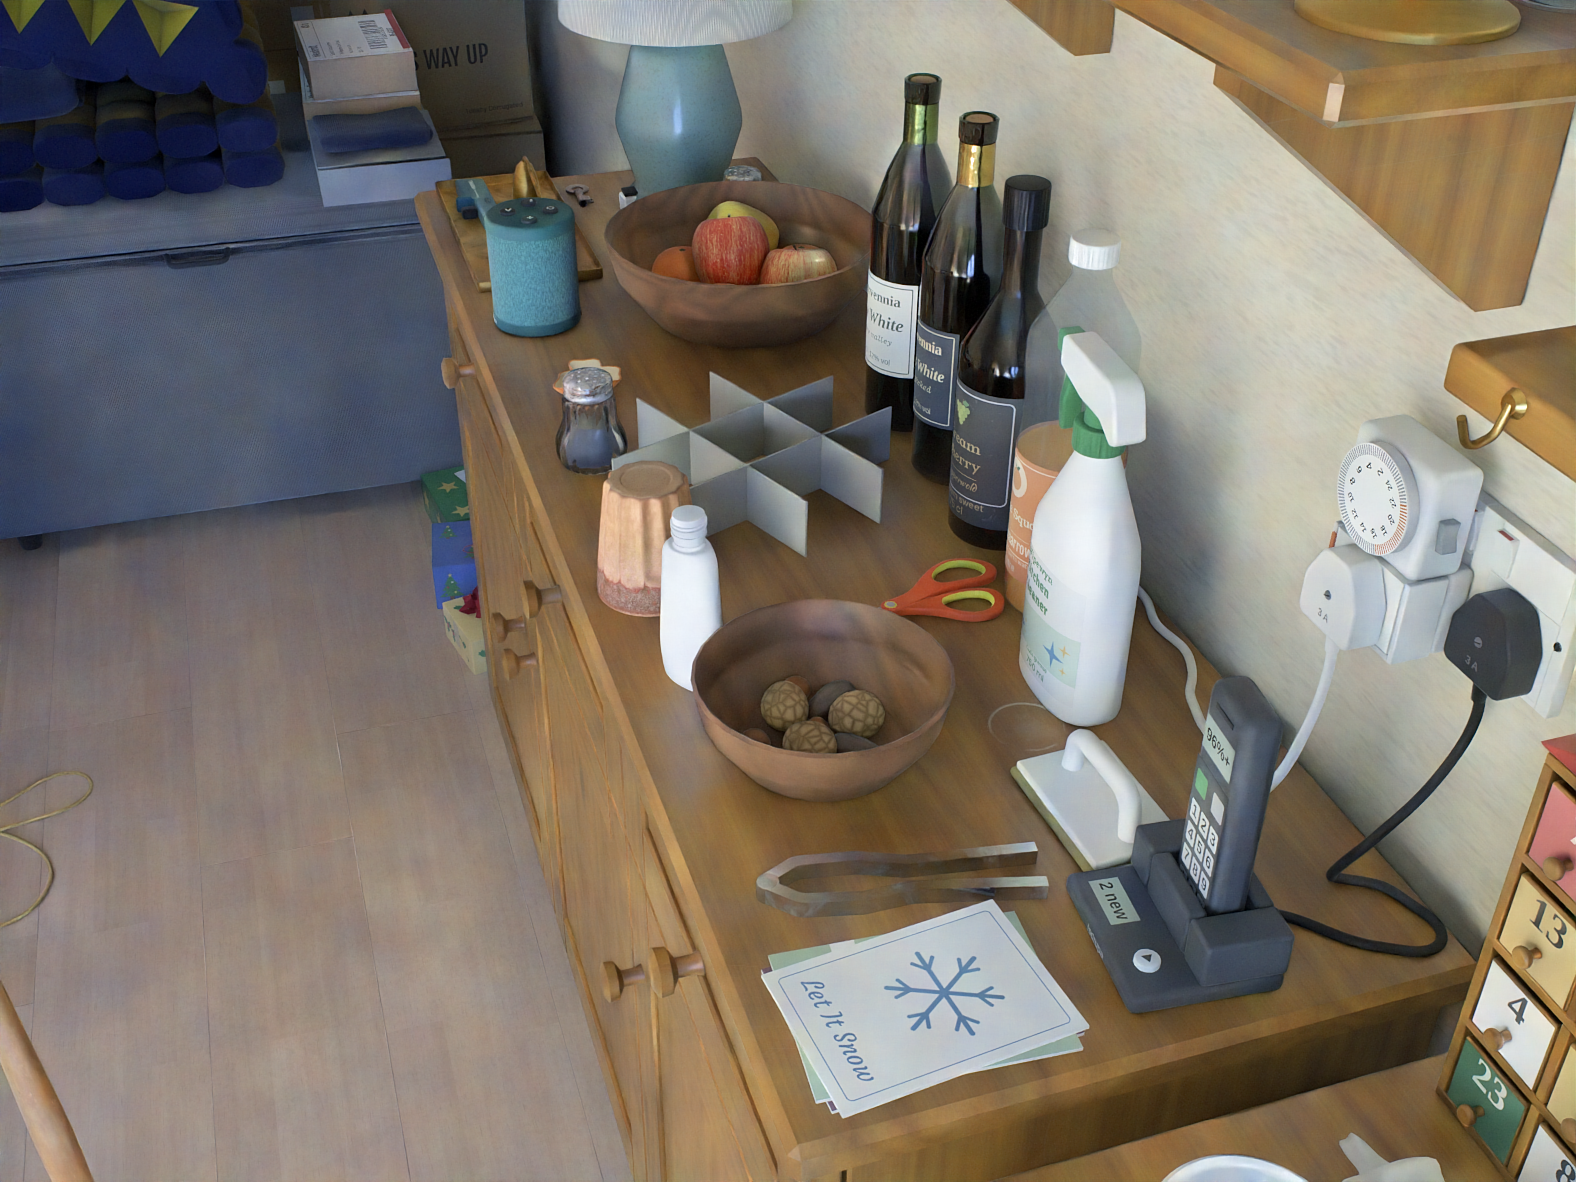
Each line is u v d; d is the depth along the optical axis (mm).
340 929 2076
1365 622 937
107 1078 1884
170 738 2381
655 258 1714
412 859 2180
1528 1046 806
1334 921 989
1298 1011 932
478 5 3185
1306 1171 845
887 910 994
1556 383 599
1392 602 933
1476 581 930
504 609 2003
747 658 1142
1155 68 1180
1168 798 1079
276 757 2348
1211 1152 854
